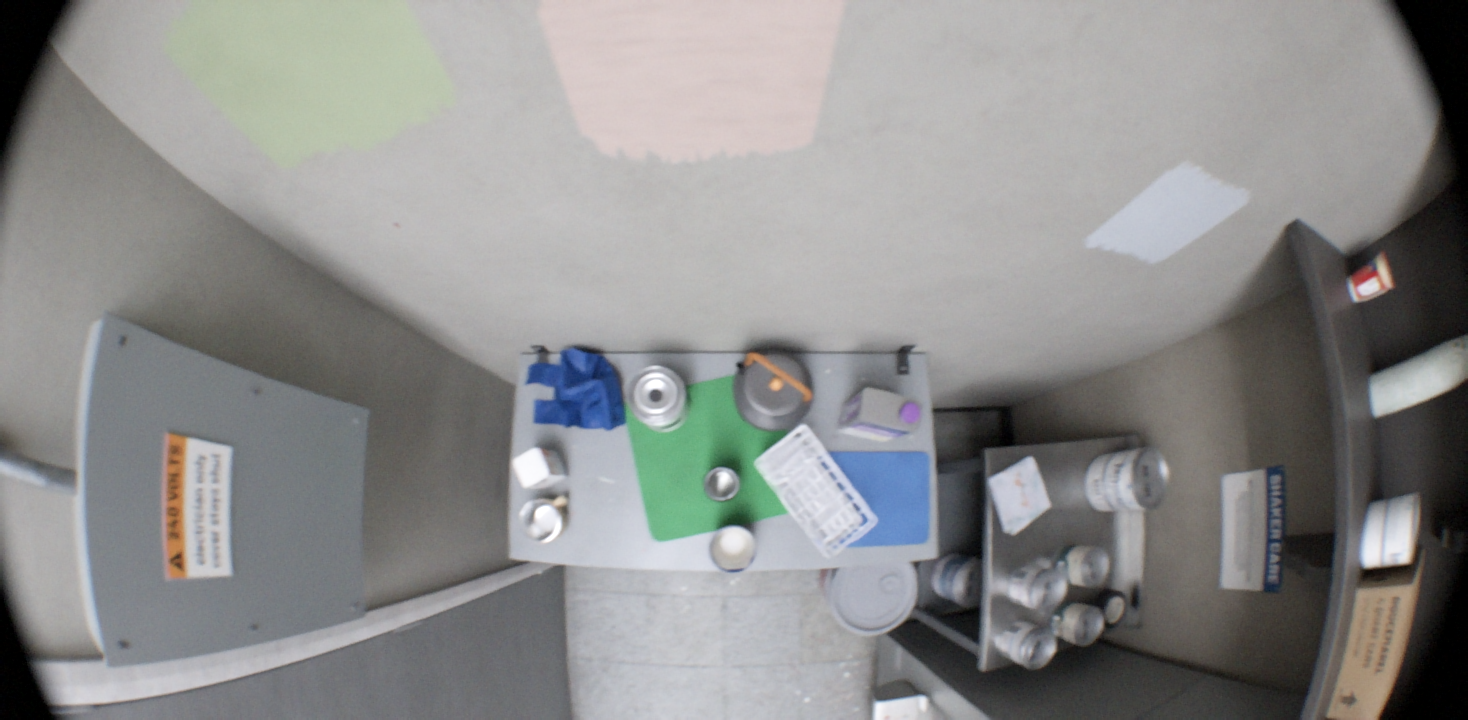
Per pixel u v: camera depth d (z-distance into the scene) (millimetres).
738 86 314
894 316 796
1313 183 216
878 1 229
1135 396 1059
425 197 417
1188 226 403
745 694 1593
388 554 690
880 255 580
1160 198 368
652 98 324
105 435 129
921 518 914
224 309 350
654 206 477
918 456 946
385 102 276
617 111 336
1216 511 698
